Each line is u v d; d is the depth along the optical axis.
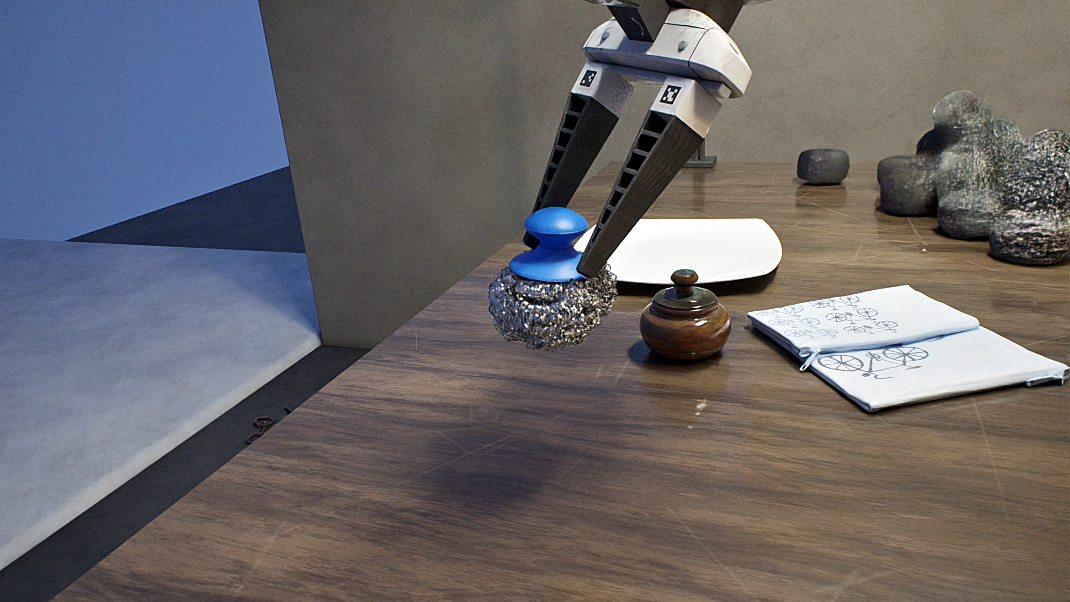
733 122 1.927
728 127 1.935
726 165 1.498
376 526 0.519
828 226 1.080
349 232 2.446
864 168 1.390
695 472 0.552
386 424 0.647
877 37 1.755
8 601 1.557
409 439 0.622
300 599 0.460
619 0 0.425
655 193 0.457
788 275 0.910
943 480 0.524
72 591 0.482
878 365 0.667
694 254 0.987
